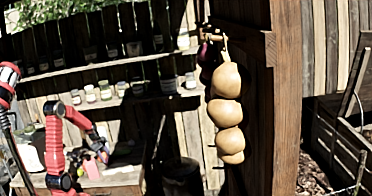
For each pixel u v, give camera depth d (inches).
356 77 62.50
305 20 78.71
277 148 18.88
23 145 63.62
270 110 18.57
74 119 58.69
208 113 22.05
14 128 83.50
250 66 24.67
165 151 90.71
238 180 37.36
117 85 76.87
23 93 80.16
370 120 89.17
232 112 21.09
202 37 76.54
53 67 77.97
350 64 84.79
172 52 72.97
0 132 83.59
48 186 49.21
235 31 24.51
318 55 83.00
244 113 23.26
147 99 75.49
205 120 87.82
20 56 75.44
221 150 22.82
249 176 31.51
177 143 89.94
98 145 68.62
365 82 64.26
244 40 20.96
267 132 19.99
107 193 65.88
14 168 82.62
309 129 92.07
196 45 79.41
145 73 81.17
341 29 80.33
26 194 66.83
